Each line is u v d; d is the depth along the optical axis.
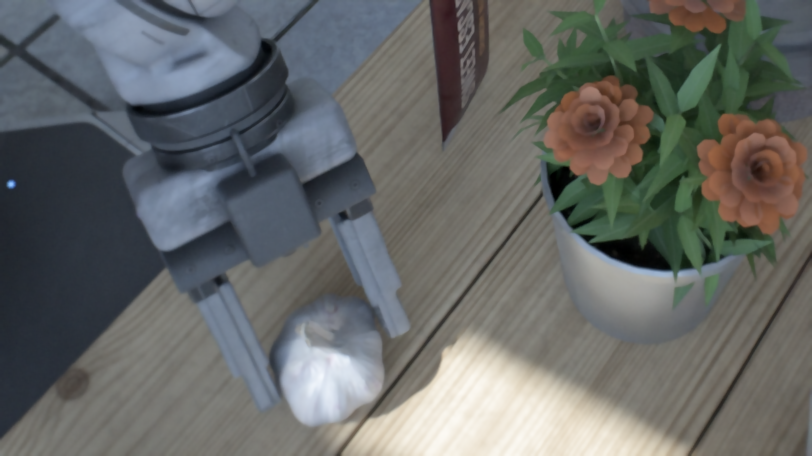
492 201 0.644
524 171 0.655
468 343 0.596
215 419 0.572
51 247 1.174
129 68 0.475
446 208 0.641
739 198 0.422
